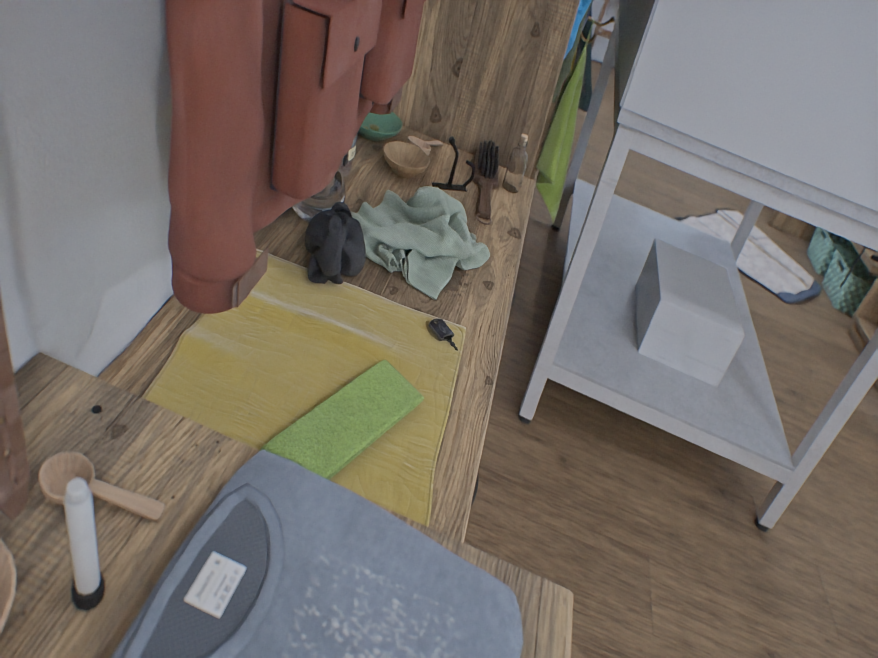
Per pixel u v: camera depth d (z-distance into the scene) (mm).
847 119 1472
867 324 3139
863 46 1403
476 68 1365
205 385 746
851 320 3375
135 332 785
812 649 1784
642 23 1596
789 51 1442
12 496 449
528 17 1295
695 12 1455
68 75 558
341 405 755
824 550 2078
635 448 2182
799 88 1469
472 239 1103
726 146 1564
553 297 2731
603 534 1873
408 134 1416
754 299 3242
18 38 497
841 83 1443
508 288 1077
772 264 3603
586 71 3042
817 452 1886
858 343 3151
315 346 844
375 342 869
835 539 2130
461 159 1398
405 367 860
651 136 1615
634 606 1723
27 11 498
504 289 1072
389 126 1386
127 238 713
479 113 1407
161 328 795
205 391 740
